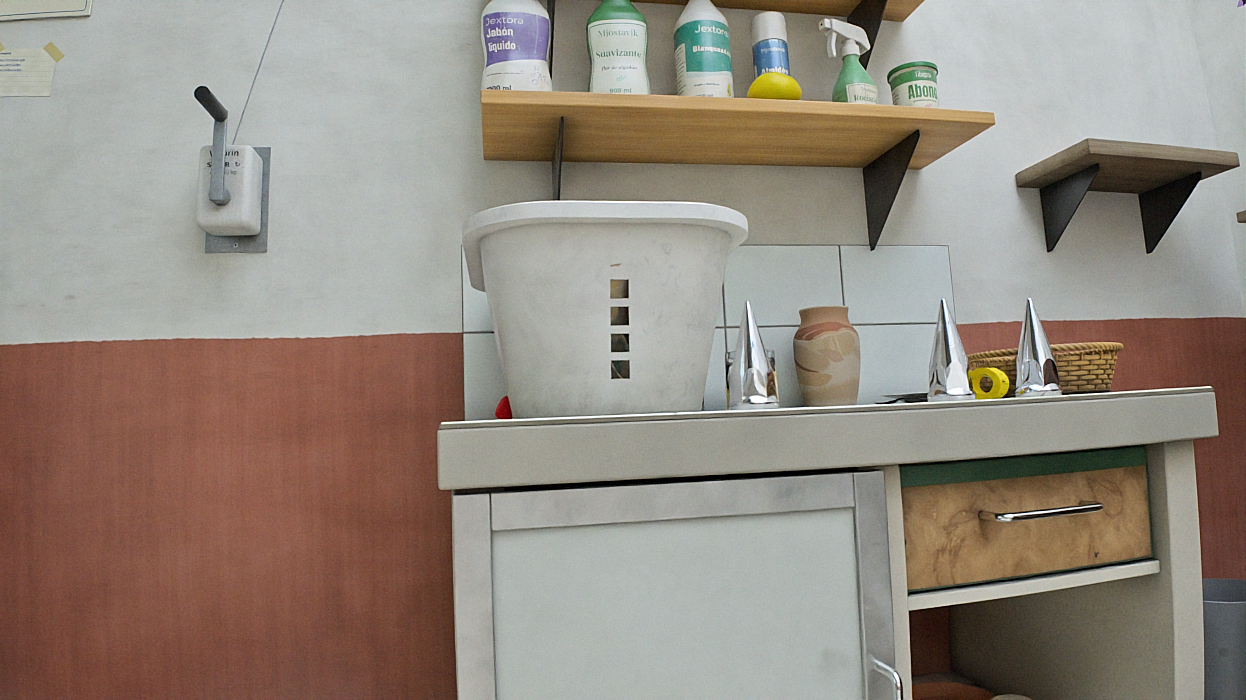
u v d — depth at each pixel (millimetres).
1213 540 1405
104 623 1058
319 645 1110
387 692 1118
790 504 727
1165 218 1400
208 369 1132
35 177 1118
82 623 1052
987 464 817
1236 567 1408
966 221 1388
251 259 1163
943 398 815
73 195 1126
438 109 1244
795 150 1257
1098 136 1470
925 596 779
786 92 1128
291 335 1160
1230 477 1430
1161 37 1542
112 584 1067
